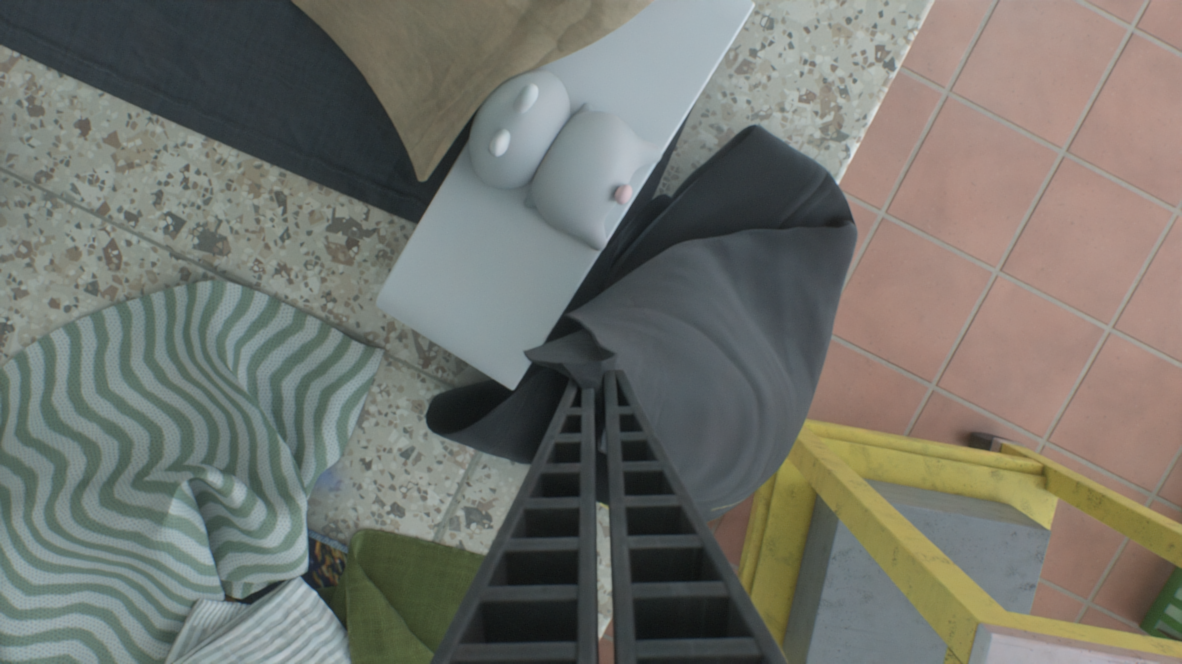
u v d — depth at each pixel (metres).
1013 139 1.240
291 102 0.366
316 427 0.376
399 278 0.309
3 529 0.354
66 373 0.381
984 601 0.547
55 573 0.363
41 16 0.363
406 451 0.388
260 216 0.374
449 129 0.287
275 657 0.375
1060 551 1.324
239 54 0.364
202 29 0.363
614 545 0.101
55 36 0.364
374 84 0.343
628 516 0.110
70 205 0.374
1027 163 1.245
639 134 0.300
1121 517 0.929
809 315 0.356
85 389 0.381
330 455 0.381
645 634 0.095
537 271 0.307
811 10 0.359
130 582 0.369
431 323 0.312
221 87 0.366
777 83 0.364
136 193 0.373
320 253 0.376
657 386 0.182
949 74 1.229
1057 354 1.282
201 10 0.362
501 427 0.346
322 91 0.366
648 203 0.352
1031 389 1.290
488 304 0.309
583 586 0.094
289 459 0.369
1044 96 1.231
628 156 0.281
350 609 0.379
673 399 0.184
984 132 1.239
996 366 1.286
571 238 0.305
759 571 1.105
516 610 0.093
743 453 0.236
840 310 1.277
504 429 0.349
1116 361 1.282
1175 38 1.218
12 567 0.357
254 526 0.358
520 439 0.363
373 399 0.384
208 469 0.351
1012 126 1.239
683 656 0.083
